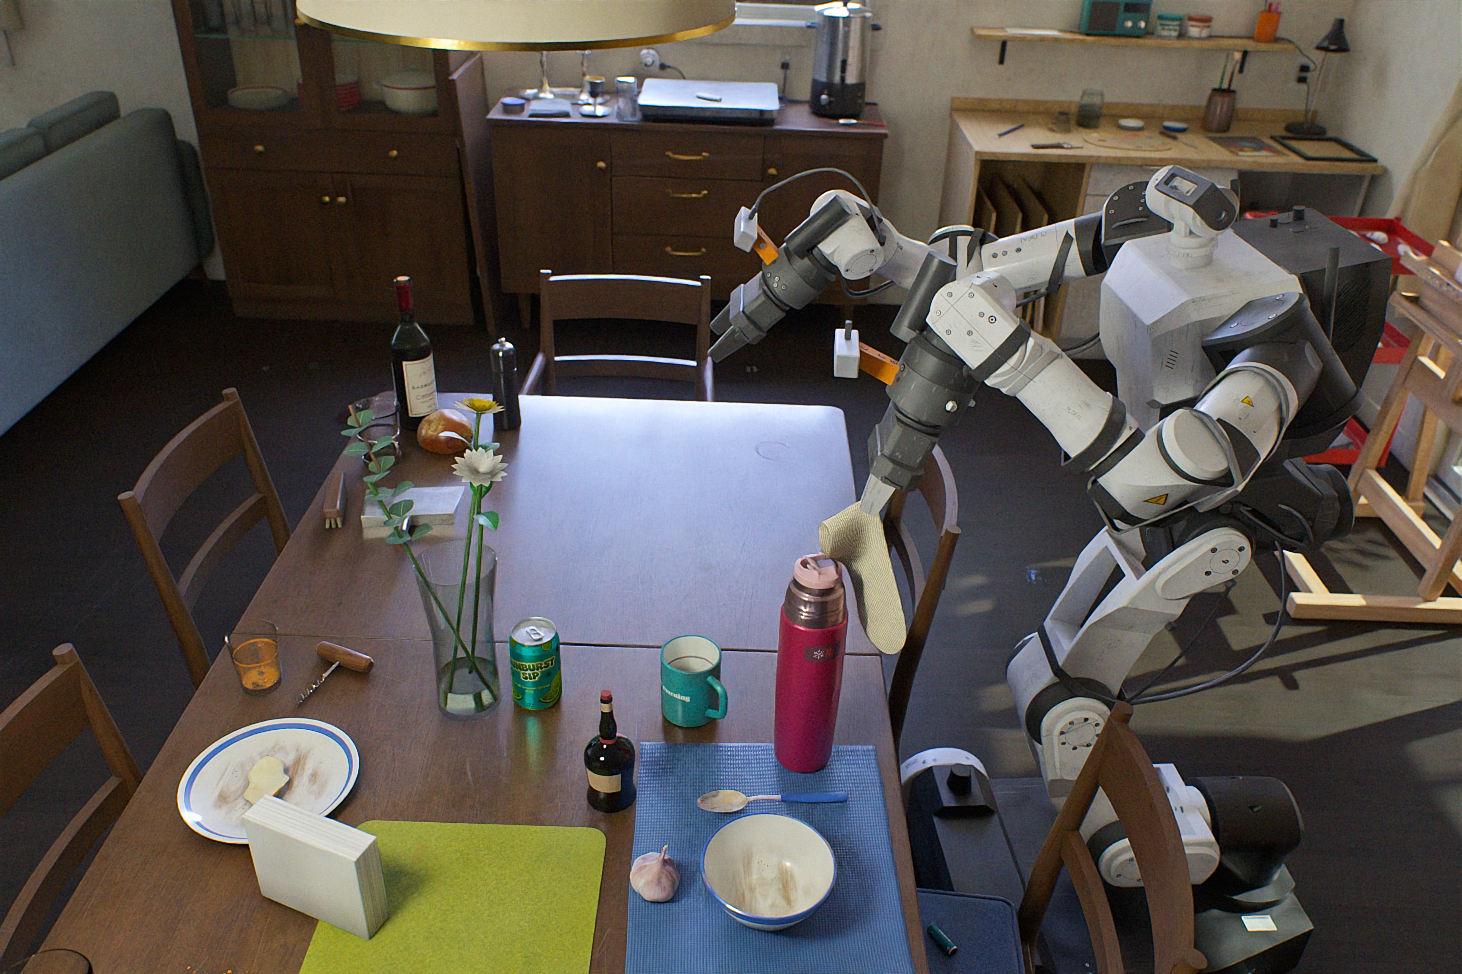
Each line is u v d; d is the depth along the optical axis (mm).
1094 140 4122
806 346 4483
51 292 3578
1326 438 1574
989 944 1626
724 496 2078
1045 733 1814
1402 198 3655
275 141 4166
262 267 4418
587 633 1732
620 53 4391
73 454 3600
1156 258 1551
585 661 1676
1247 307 1396
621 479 2117
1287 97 4442
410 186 4243
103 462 3565
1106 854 1976
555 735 1545
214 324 4473
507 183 4184
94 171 3797
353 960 1239
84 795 2415
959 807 2189
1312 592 3105
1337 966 2160
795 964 1255
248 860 1351
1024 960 1657
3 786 1404
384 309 4516
